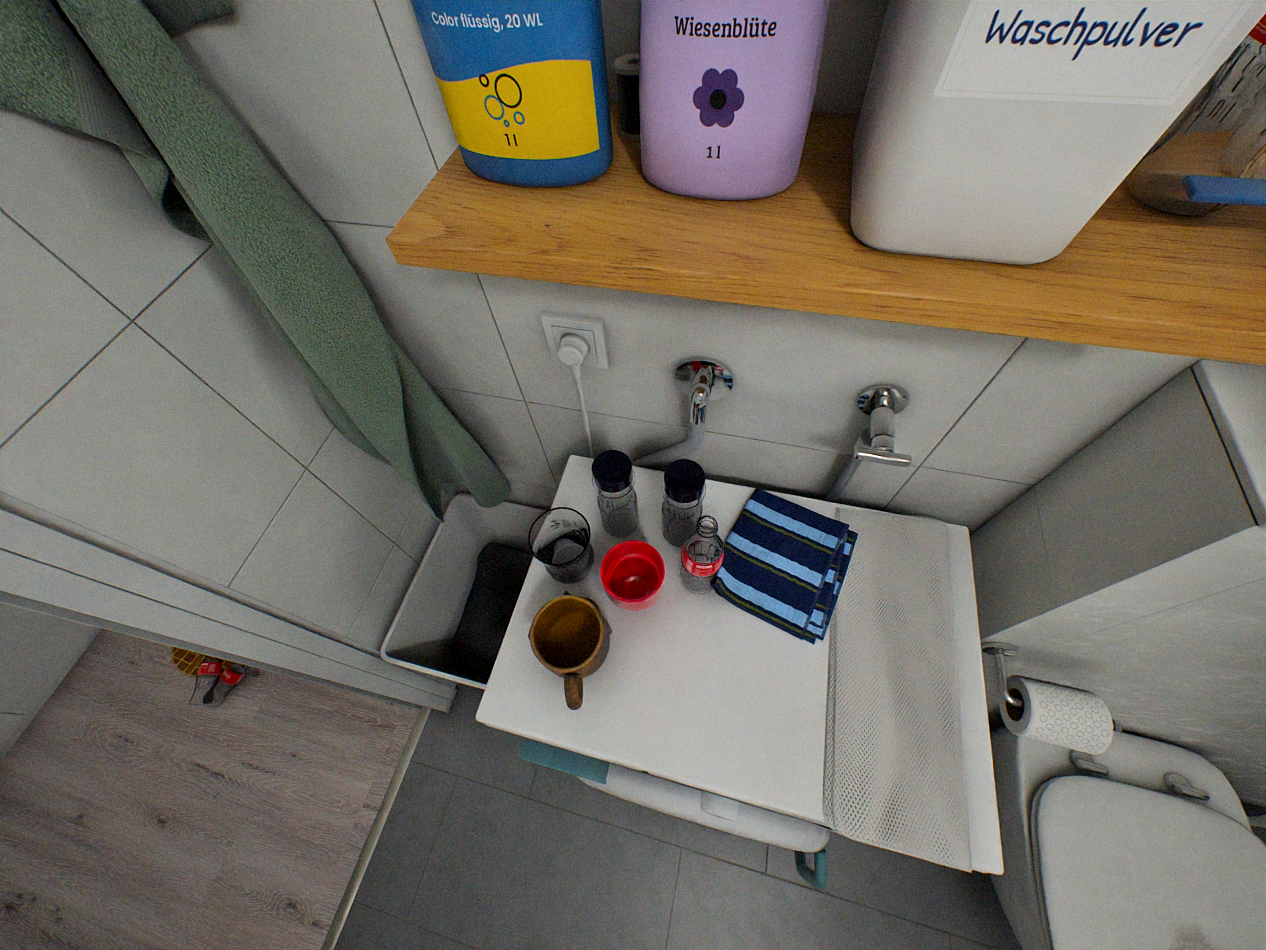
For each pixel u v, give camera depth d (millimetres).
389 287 669
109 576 541
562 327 638
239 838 1289
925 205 260
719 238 309
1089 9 186
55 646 1458
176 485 595
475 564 1345
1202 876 791
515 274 330
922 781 546
